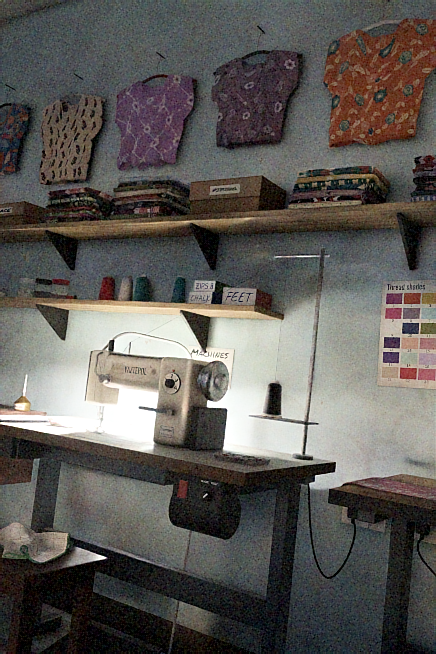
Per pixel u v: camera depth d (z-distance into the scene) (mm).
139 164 2566
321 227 2056
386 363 1934
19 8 3060
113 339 2170
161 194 2243
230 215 2071
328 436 2008
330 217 1926
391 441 1899
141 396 2433
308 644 1960
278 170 2229
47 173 2830
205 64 2466
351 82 2050
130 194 2329
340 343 2025
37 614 2240
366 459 1933
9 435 1882
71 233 2596
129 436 1940
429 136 1953
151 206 2270
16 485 2741
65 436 1764
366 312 1991
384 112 1988
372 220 1909
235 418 2198
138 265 2524
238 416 2192
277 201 2129
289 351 2118
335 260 2070
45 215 2578
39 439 1813
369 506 1303
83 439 1737
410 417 1878
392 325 1939
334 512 1967
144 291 2316
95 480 2504
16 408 2431
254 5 2374
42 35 3024
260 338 2184
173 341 2165
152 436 2016
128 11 2731
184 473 1532
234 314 2127
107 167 2684
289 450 2074
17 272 2912
